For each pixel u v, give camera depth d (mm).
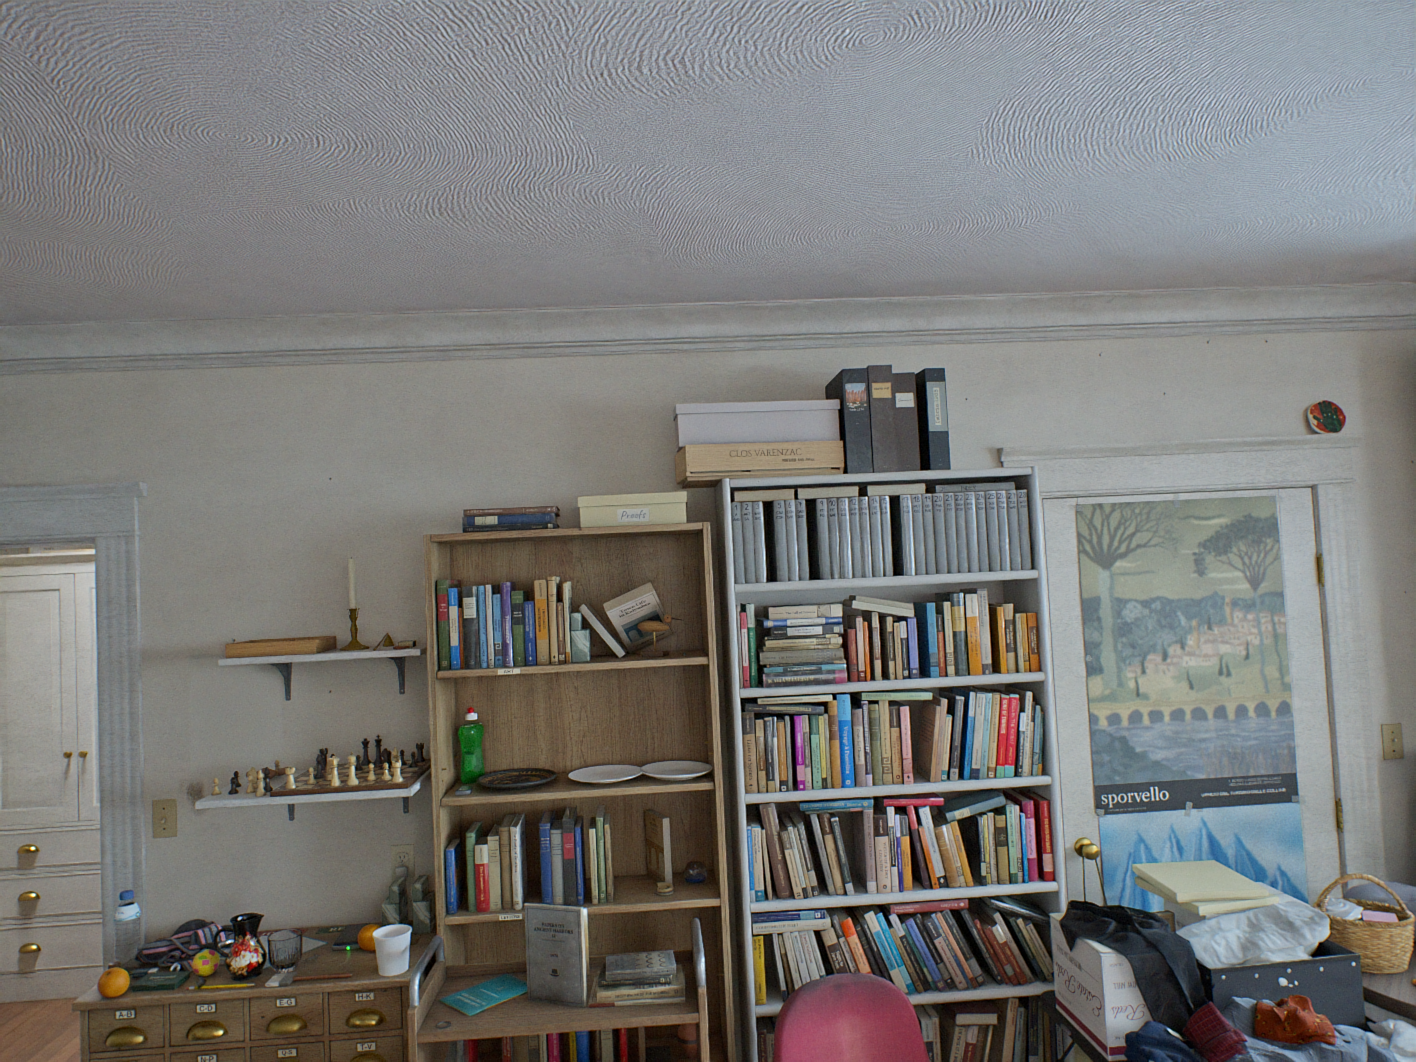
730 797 2932
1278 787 3105
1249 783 3101
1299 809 3109
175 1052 2438
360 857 2917
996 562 2782
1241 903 2533
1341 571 3141
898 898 2706
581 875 2687
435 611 2701
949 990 2726
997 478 2913
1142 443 3088
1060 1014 2527
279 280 2541
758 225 2305
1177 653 3102
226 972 2554
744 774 2712
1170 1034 2183
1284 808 3106
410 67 1531
